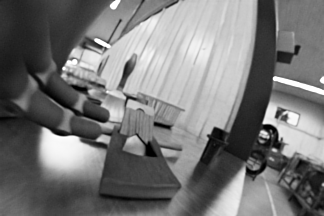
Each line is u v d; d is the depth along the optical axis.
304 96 3.341
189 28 0.630
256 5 0.319
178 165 0.142
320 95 2.351
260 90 0.294
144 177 0.071
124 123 0.128
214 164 0.187
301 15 0.975
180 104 0.551
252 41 0.341
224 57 0.422
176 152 0.187
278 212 0.855
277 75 3.677
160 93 0.670
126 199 0.061
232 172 0.171
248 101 0.319
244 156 0.291
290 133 3.876
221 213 0.069
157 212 0.059
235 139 0.326
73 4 0.066
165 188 0.070
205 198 0.088
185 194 0.088
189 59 0.573
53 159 0.057
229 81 0.399
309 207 0.598
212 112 0.427
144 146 0.131
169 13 0.873
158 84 0.678
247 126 0.307
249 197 1.279
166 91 0.643
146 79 0.833
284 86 3.979
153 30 0.991
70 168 0.060
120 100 0.221
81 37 0.121
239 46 0.383
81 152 0.084
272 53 0.268
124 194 0.060
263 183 1.909
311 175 0.996
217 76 0.433
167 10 0.927
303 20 1.028
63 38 0.084
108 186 0.054
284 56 0.257
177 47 0.644
